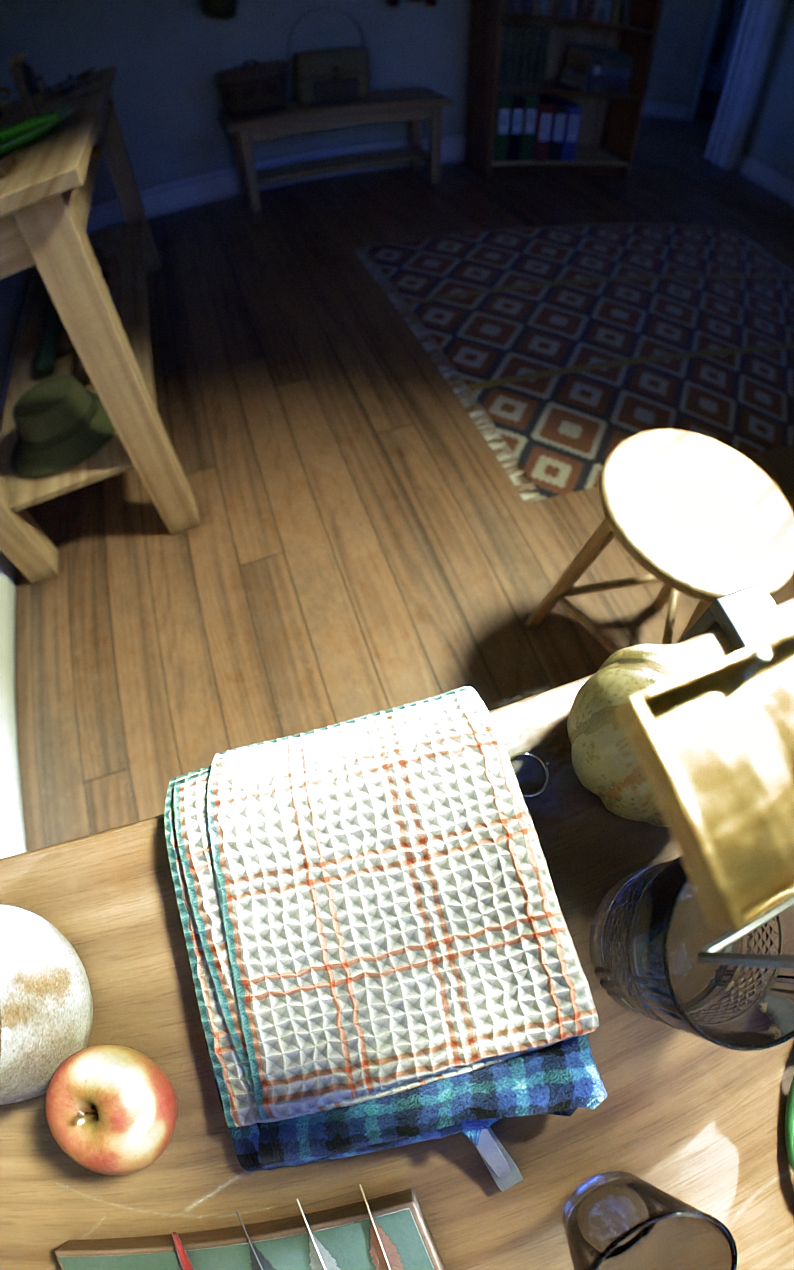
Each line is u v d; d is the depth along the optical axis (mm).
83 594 1270
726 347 1659
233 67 1715
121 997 246
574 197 2264
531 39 1728
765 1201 180
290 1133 197
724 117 2450
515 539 1293
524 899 233
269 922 241
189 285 1908
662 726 109
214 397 1565
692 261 1964
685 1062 222
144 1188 201
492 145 2203
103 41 1468
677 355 1623
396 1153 212
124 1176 203
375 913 241
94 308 789
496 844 248
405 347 1639
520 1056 212
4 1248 175
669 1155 201
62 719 1129
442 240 1989
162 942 259
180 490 1222
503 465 1397
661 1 1527
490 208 2165
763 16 1727
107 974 251
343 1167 209
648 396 1520
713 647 322
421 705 305
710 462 764
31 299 1549
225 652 1187
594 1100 191
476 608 1214
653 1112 212
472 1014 219
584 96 2200
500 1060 210
